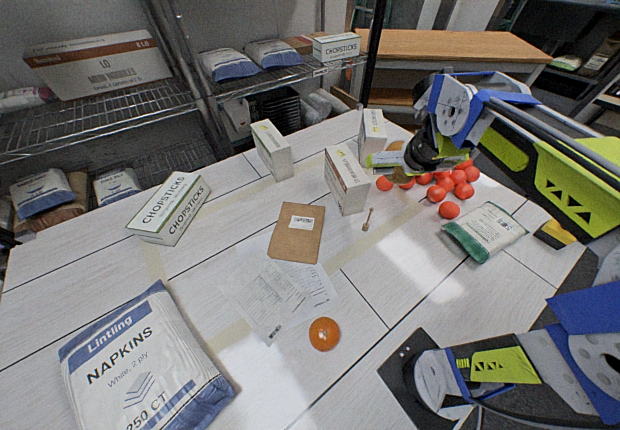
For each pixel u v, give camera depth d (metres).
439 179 0.730
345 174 0.609
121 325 0.433
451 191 0.756
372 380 0.434
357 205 0.659
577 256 0.600
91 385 0.374
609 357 0.137
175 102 1.181
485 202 0.688
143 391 0.369
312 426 0.394
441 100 0.261
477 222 0.614
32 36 0.793
